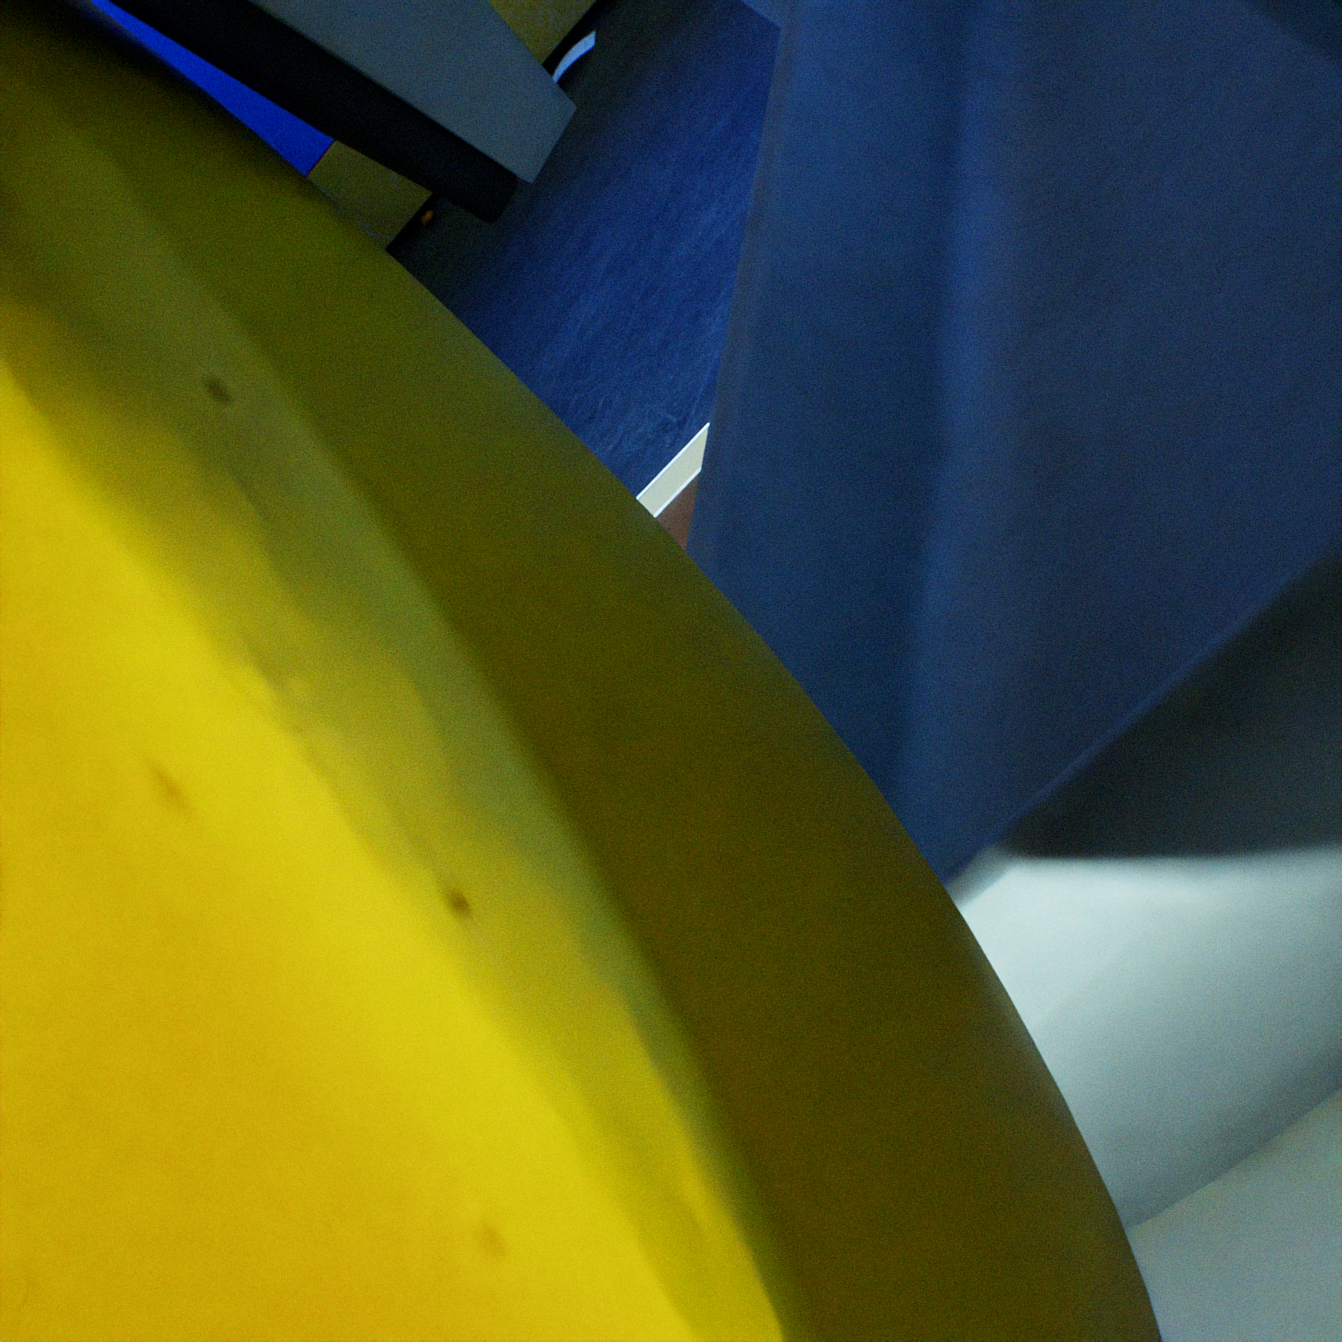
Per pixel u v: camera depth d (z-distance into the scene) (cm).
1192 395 19.7
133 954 9.2
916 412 21.4
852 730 19.0
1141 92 23.0
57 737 9.3
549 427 11.4
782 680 11.3
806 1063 9.1
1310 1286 14.6
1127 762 13.6
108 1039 9.2
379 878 8.8
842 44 23.7
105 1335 9.2
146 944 9.1
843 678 19.3
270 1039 8.9
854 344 21.4
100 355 9.6
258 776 9.0
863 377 21.3
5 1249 9.4
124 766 9.2
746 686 10.6
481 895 8.8
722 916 9.2
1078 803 13.8
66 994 9.3
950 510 20.8
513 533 10.0
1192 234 20.9
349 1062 8.8
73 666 9.3
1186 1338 15.2
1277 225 19.9
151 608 9.2
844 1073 9.2
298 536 9.3
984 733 19.3
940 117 23.9
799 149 22.5
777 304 21.2
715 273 383.0
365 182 531.2
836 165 22.6
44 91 10.5
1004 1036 10.5
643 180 432.2
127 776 9.2
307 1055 8.9
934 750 19.2
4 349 9.7
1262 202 20.3
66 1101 9.3
